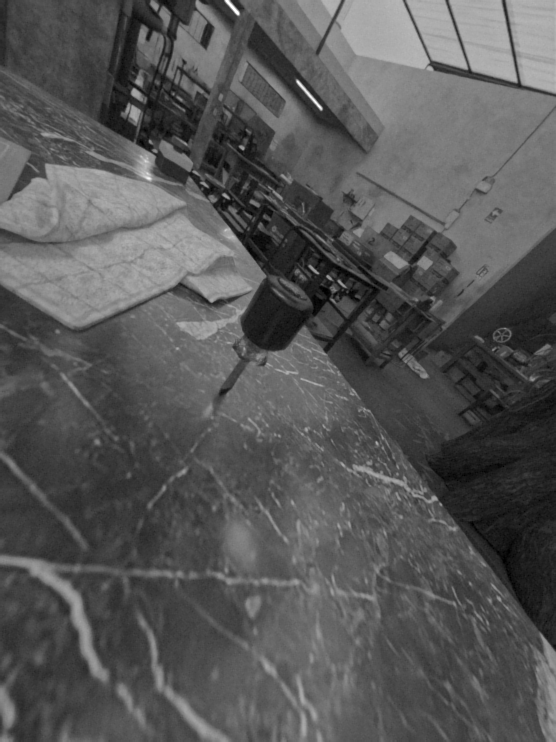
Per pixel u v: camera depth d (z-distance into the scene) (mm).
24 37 1124
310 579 174
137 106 1860
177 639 122
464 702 173
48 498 131
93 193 326
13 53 1140
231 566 154
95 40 1201
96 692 101
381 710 145
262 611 147
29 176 331
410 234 6833
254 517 182
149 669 111
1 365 162
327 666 146
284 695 128
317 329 2554
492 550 2023
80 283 242
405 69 7720
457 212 6514
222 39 7521
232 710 116
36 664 98
